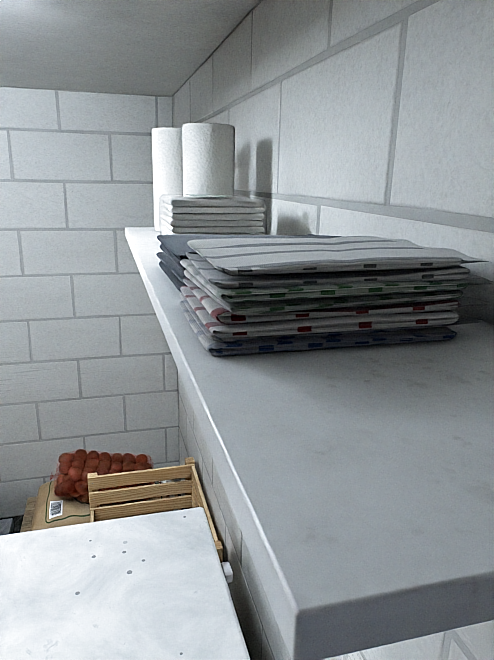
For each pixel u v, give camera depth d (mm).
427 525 202
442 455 254
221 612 1216
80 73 1962
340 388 332
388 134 651
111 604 1232
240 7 1159
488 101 483
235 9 1174
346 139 763
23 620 1184
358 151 729
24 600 1239
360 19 704
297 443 263
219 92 1533
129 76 2003
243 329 381
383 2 647
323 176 849
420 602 172
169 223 878
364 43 696
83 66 1832
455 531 199
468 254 521
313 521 203
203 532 1487
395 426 283
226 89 1450
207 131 1039
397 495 221
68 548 1413
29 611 1208
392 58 633
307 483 228
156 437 2981
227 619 1197
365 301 405
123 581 1303
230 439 265
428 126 573
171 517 1550
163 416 2954
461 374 360
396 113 635
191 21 1272
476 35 493
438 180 561
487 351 410
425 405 310
